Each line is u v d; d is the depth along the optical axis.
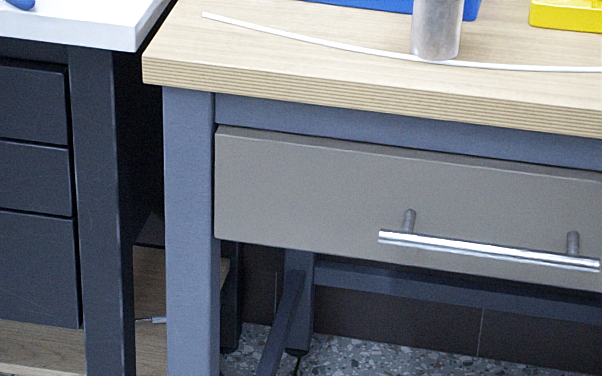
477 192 1.053
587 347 1.899
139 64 1.375
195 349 1.190
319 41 1.058
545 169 1.041
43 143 1.197
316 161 1.066
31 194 1.221
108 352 1.301
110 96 1.152
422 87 1.004
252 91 1.031
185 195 1.107
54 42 1.101
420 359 1.936
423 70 1.028
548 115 0.994
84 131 1.175
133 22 1.082
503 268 1.085
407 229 1.046
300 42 1.063
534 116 0.997
